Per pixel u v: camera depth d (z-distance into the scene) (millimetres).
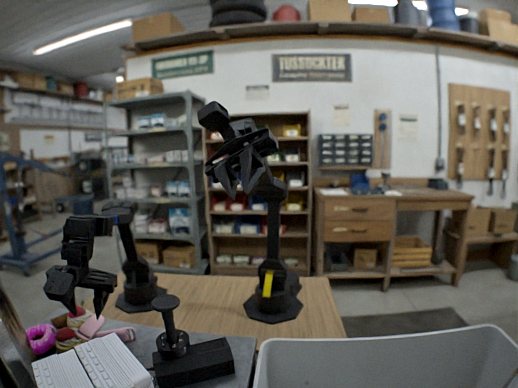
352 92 2467
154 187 2537
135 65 2660
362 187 2348
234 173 505
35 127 5261
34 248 3366
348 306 2071
